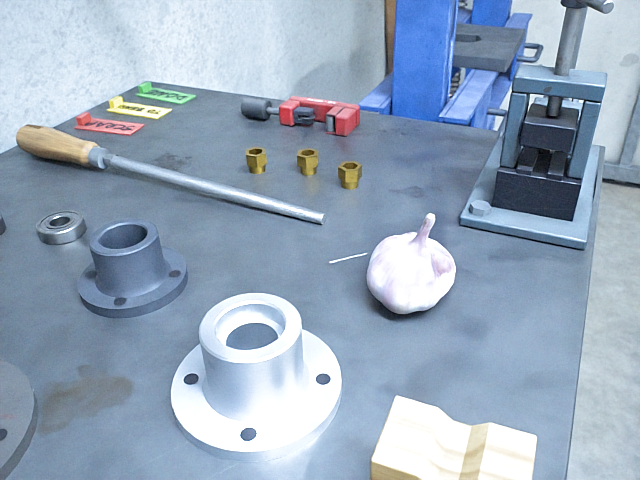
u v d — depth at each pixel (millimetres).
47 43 637
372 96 897
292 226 463
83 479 281
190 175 540
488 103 959
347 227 460
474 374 331
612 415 1405
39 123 649
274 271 415
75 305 389
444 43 799
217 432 292
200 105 685
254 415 297
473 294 389
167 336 362
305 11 1175
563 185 430
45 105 652
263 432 292
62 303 391
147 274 384
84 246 447
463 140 588
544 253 425
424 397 318
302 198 499
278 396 296
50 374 338
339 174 508
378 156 563
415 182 518
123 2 725
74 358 349
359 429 301
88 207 496
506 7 1243
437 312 375
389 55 1674
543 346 347
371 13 1514
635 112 2156
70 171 552
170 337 362
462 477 231
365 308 380
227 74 968
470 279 402
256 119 646
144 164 524
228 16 936
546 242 434
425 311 376
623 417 1399
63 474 284
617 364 1540
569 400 314
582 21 444
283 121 626
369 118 640
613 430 1369
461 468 235
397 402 257
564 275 403
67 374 338
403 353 345
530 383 324
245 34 992
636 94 2143
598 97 395
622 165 2272
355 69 1494
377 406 313
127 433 303
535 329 359
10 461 284
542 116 426
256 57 1041
